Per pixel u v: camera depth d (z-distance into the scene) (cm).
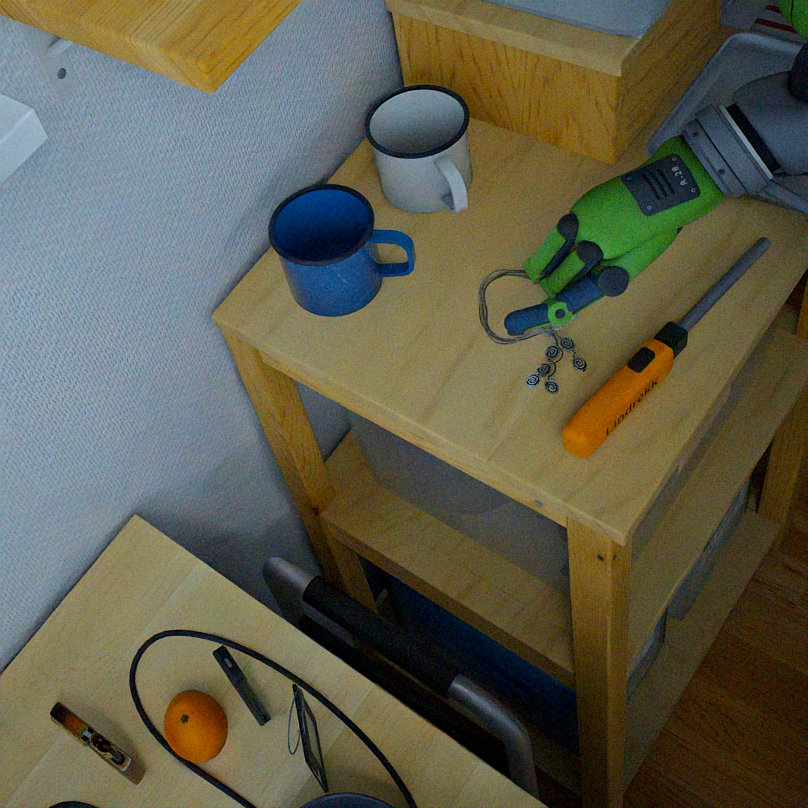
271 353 97.9
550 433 84.9
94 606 100.4
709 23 101.3
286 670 91.5
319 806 81.5
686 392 83.7
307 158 105.7
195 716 86.8
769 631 151.0
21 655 99.6
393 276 95.6
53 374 91.0
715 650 151.4
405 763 85.1
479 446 85.9
